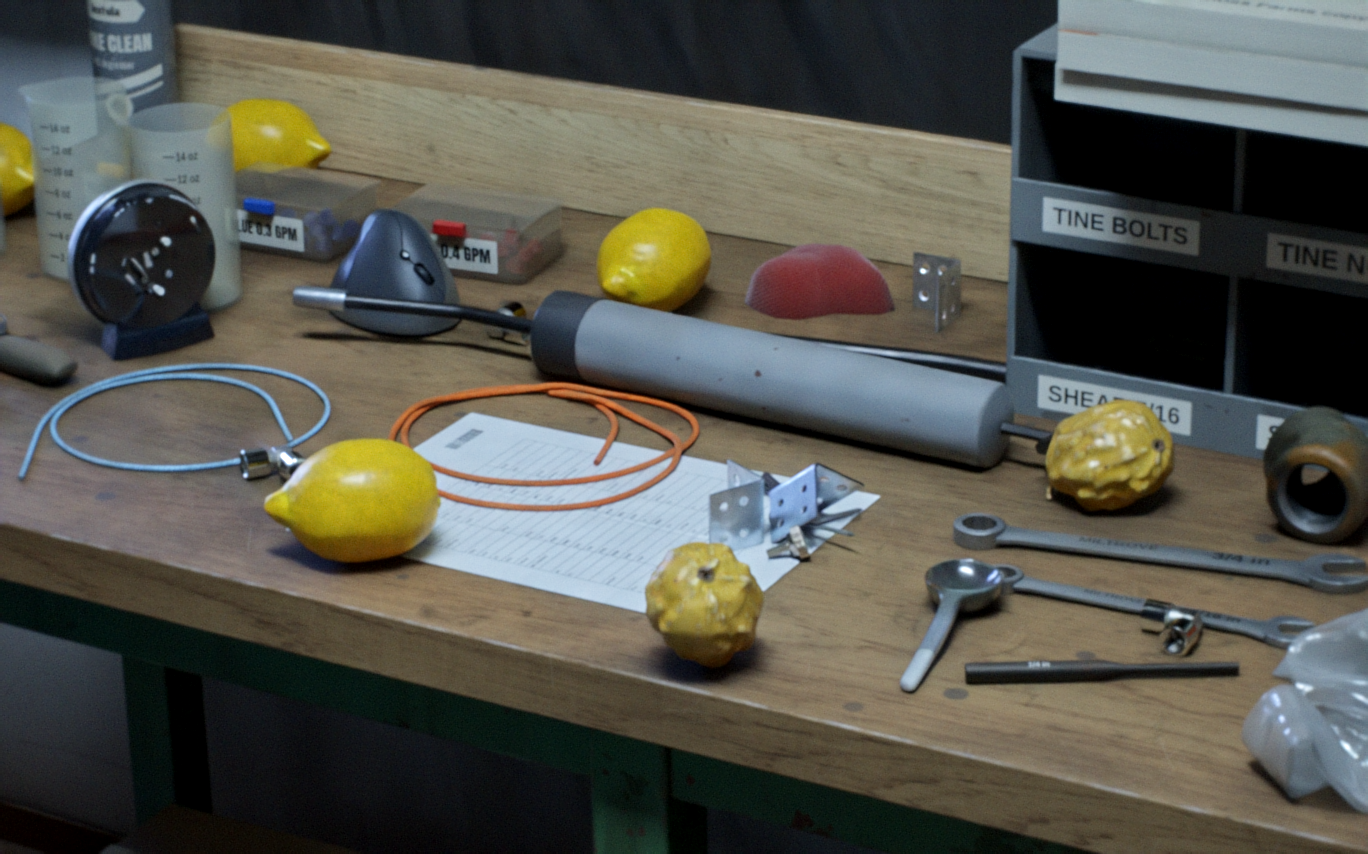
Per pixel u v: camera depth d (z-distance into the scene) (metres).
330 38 2.932
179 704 2.916
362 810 3.239
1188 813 1.700
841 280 2.362
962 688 1.826
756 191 2.496
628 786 1.909
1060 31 1.974
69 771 3.430
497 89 2.580
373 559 1.975
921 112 2.663
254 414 2.208
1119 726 1.782
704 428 2.174
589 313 2.221
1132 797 1.713
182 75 2.731
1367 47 1.890
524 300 2.401
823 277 2.361
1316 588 1.932
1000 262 2.414
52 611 2.100
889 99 2.673
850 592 1.941
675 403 2.215
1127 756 1.750
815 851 2.973
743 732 1.823
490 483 2.092
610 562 1.983
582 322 2.218
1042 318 2.212
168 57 2.678
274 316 2.379
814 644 1.879
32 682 3.395
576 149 2.563
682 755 1.889
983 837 1.805
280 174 2.536
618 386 2.221
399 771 3.189
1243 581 1.946
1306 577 1.936
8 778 3.488
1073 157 2.211
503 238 2.526
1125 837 1.724
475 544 2.010
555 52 2.820
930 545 2.000
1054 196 2.122
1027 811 1.749
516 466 2.119
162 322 2.324
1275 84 1.919
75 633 2.097
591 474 2.105
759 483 1.989
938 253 2.437
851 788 1.800
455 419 2.195
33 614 2.110
